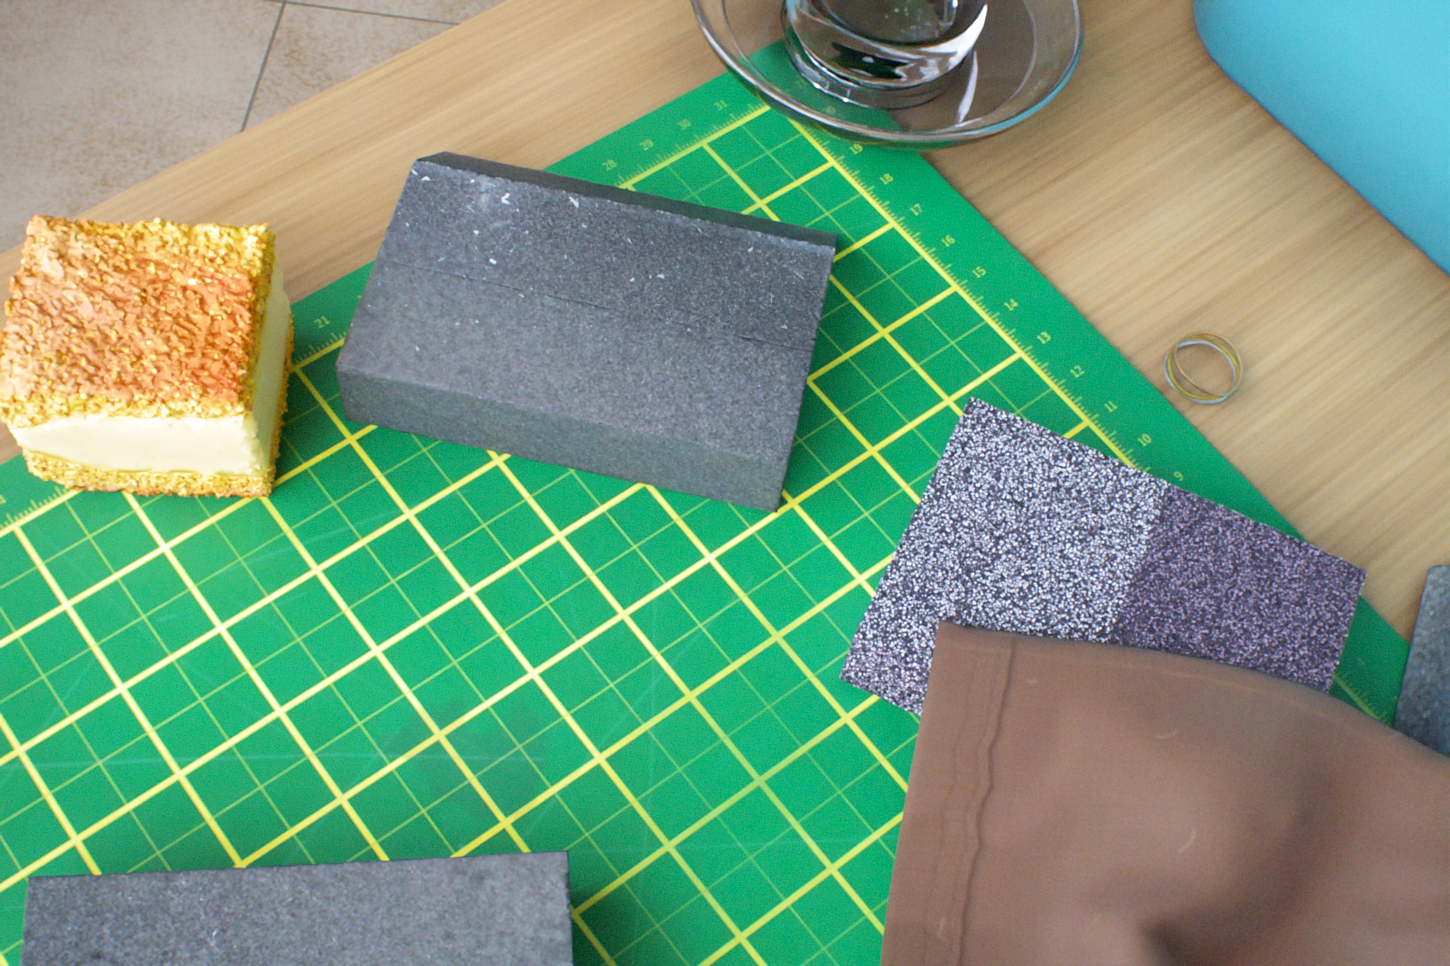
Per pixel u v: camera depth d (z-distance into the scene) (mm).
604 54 505
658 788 398
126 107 1609
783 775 402
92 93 1614
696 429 415
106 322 392
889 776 404
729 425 416
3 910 372
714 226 444
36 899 349
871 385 455
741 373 423
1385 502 455
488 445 433
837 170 488
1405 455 463
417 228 436
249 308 396
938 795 386
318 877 356
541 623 415
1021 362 463
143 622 406
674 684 411
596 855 389
